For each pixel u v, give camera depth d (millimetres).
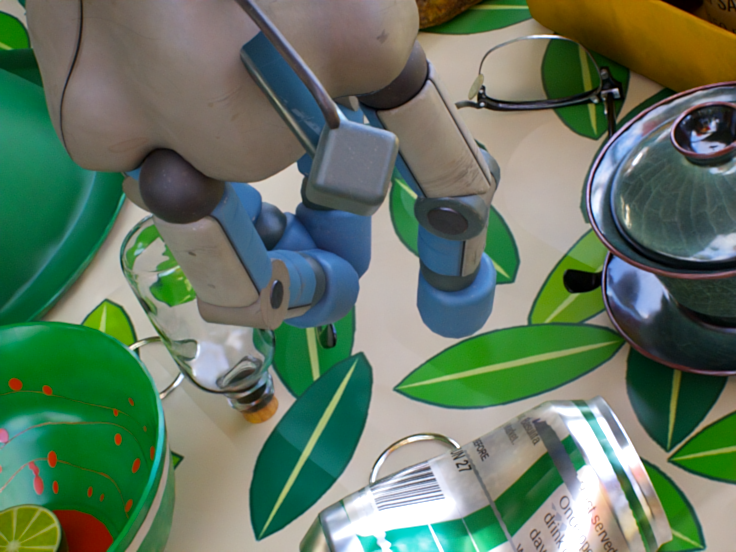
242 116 475
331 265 586
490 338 743
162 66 473
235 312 540
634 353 713
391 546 617
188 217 501
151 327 811
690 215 654
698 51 762
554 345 729
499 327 745
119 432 733
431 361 744
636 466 610
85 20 484
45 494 747
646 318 707
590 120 813
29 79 965
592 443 613
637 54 805
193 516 727
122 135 493
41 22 493
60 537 702
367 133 429
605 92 811
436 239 556
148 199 500
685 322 702
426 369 742
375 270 791
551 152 807
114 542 636
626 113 809
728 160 655
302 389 756
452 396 728
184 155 490
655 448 679
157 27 470
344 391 748
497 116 835
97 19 482
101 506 734
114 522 727
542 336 734
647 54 798
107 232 850
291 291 555
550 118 822
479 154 539
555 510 611
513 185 800
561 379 716
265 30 441
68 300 841
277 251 567
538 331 737
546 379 718
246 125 476
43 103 892
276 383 763
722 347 687
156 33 471
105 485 735
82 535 730
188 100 475
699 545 644
